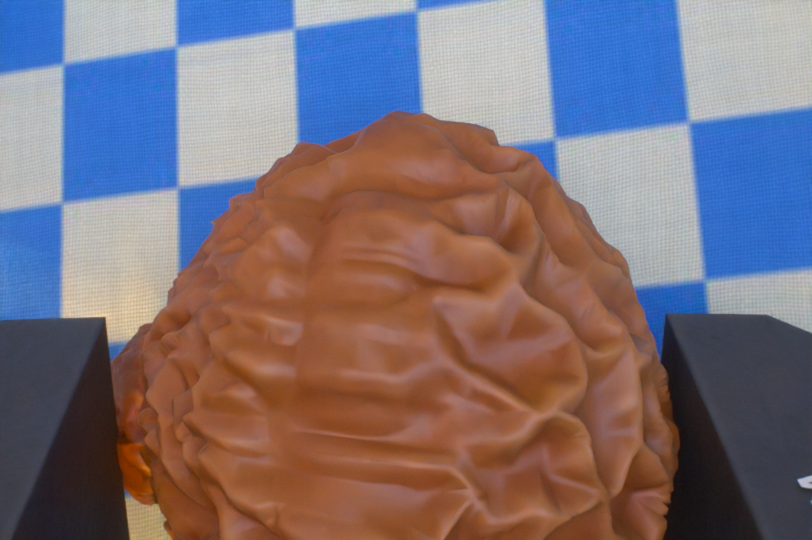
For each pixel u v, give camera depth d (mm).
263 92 137
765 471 84
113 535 106
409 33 135
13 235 140
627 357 84
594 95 130
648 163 128
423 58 134
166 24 141
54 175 140
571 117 130
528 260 81
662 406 97
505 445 77
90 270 137
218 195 136
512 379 80
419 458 77
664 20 130
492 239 80
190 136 138
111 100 141
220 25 140
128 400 107
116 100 140
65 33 143
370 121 134
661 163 127
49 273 138
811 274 122
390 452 78
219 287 84
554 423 78
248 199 89
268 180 90
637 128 128
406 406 78
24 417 90
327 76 136
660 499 88
